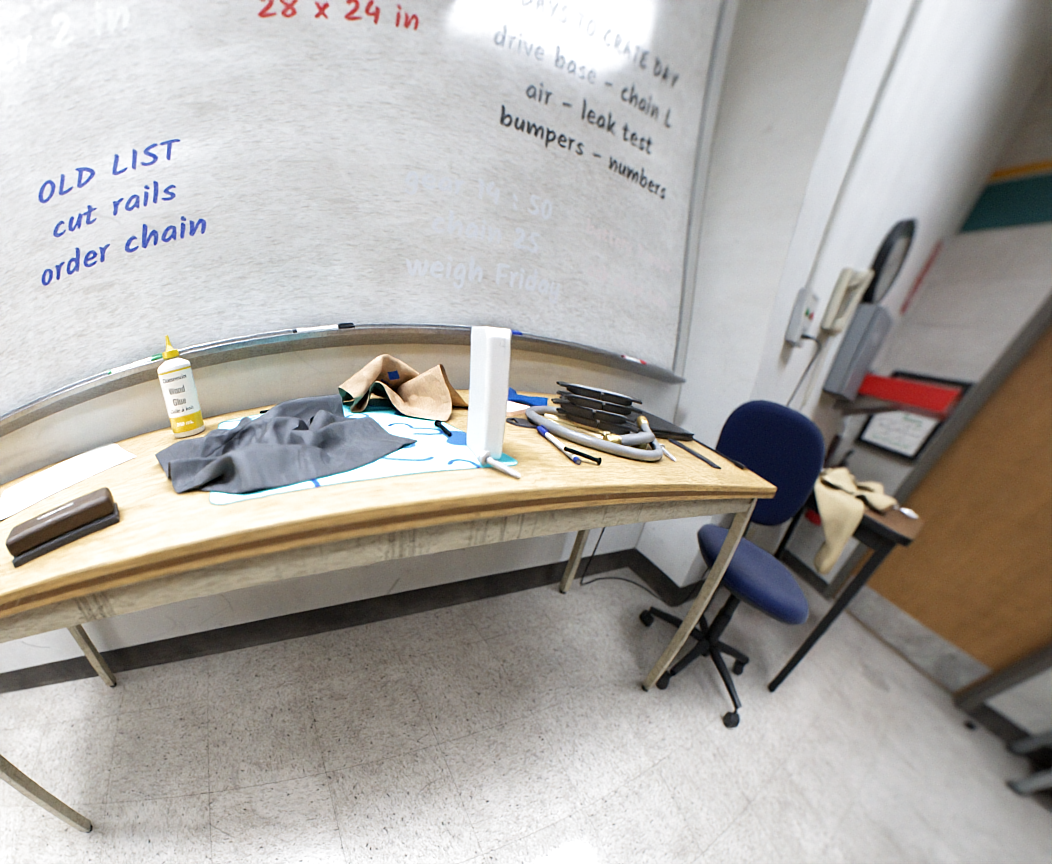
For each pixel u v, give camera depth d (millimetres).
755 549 589
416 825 752
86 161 299
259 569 373
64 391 596
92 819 837
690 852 476
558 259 509
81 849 773
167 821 828
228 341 643
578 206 386
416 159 371
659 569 1109
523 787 760
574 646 1040
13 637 376
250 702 1080
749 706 658
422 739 914
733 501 390
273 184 418
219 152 349
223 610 1142
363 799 821
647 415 565
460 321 651
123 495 428
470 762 840
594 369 727
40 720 1107
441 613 1246
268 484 356
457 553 1127
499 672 1025
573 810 681
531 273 549
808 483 376
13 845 769
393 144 347
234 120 296
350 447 427
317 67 212
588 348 669
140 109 242
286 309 617
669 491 324
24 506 503
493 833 698
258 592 1117
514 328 656
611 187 319
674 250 388
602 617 1108
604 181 313
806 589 891
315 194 440
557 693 930
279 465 366
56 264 447
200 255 511
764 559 553
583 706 878
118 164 324
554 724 862
